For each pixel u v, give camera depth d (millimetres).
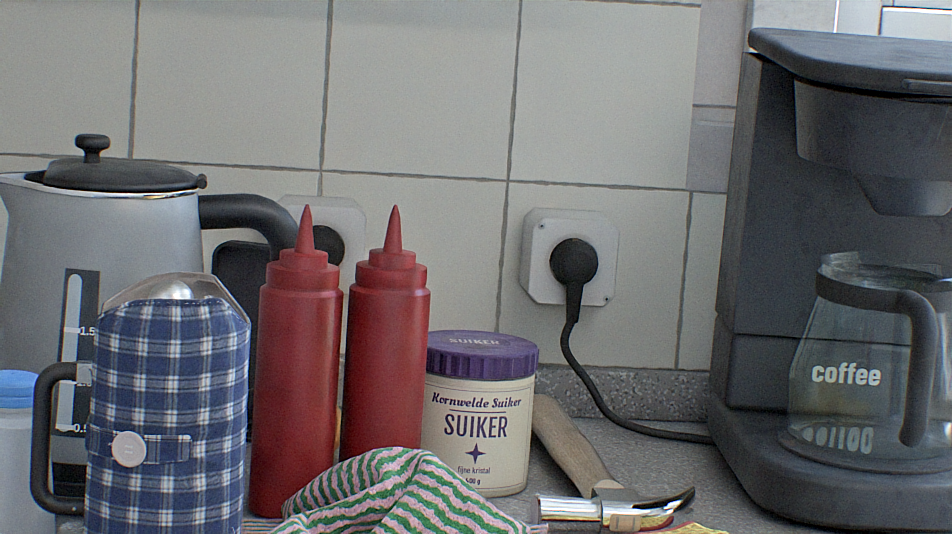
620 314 1983
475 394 1692
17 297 1612
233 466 1435
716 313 1992
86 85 1902
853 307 1693
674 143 1963
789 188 1805
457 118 1940
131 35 1900
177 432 1406
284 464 1600
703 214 1976
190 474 1414
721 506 1732
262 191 1932
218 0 1902
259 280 1810
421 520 1451
